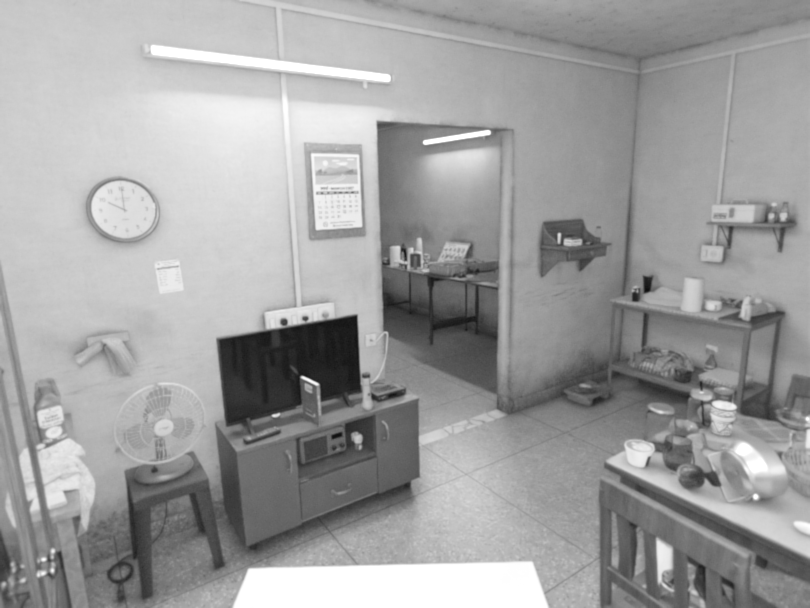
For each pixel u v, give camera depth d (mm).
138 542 2125
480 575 1058
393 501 2807
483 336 5951
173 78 2253
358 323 2991
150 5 2161
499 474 3048
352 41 2689
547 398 4084
